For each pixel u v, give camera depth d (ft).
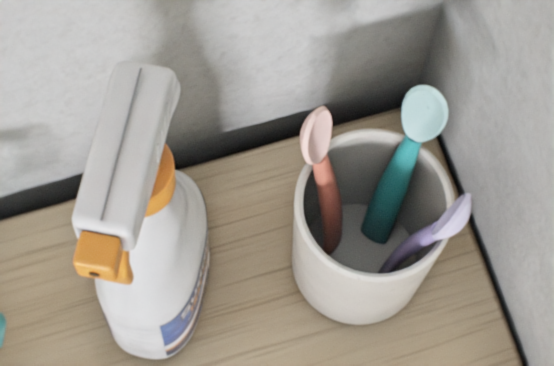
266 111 2.295
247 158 2.300
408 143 1.934
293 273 2.221
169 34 1.901
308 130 1.795
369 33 2.121
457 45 2.088
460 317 2.199
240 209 2.262
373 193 2.104
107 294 1.886
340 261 2.211
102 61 1.912
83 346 2.160
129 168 1.496
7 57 1.803
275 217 2.259
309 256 1.949
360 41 2.140
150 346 2.048
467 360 2.170
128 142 1.511
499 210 2.113
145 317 1.896
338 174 2.100
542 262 1.962
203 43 1.964
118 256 1.478
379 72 2.290
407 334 2.185
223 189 2.276
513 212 2.040
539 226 1.930
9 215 2.365
